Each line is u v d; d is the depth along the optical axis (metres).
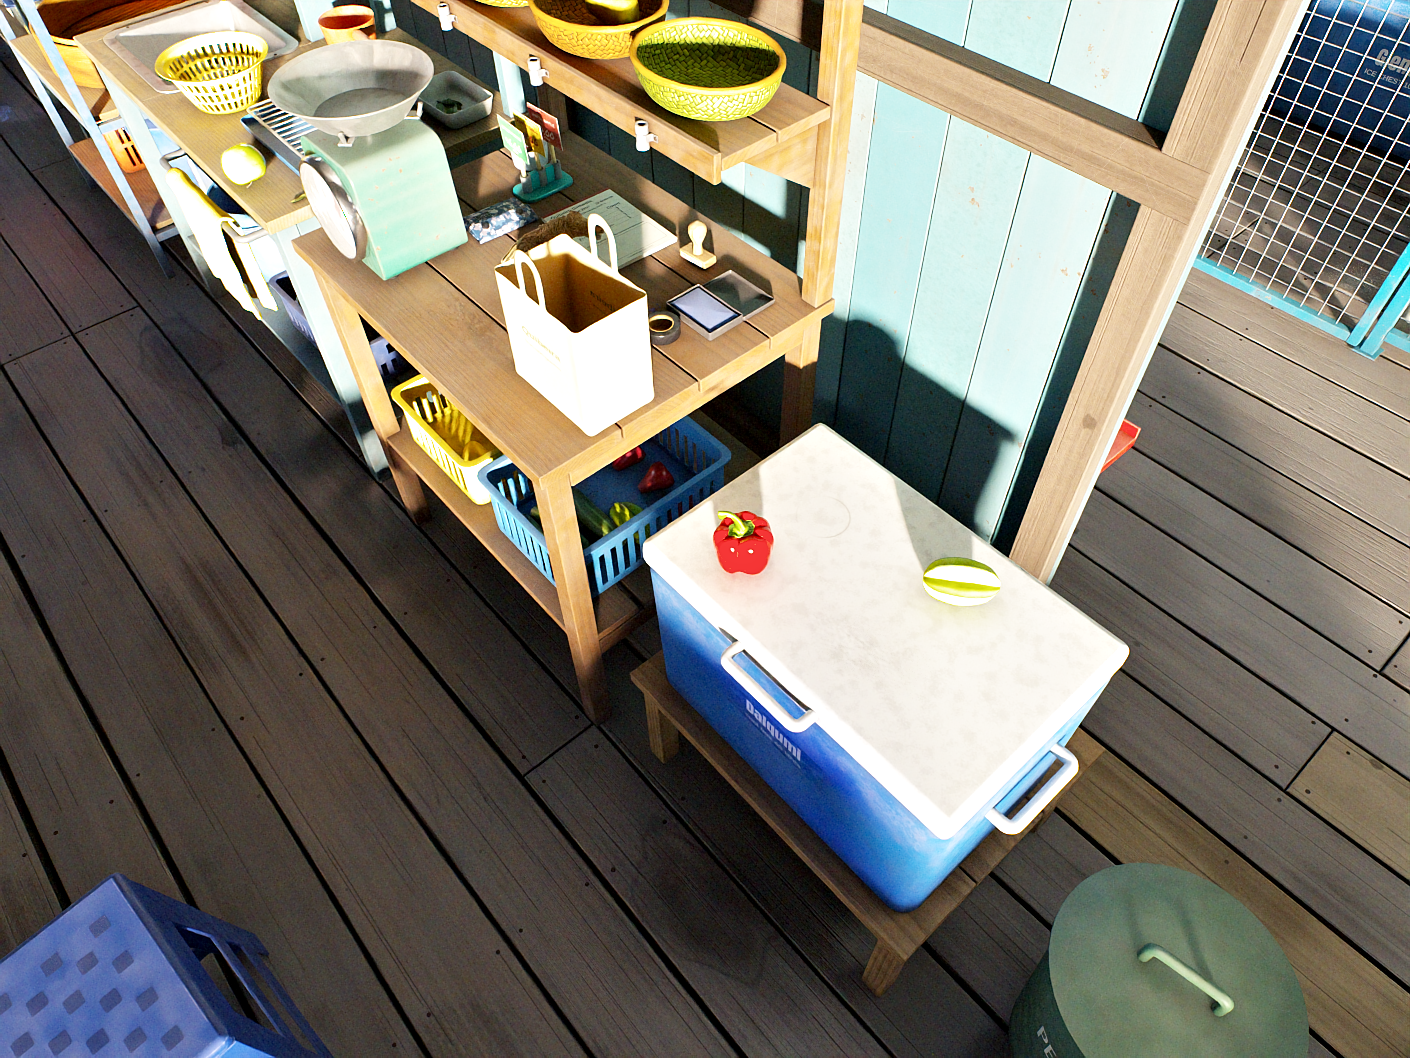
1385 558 2.203
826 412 2.037
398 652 2.097
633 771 1.911
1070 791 1.865
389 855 1.815
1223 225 3.029
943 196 1.491
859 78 1.496
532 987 1.663
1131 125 1.185
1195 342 2.686
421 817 1.861
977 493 1.800
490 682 2.044
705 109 1.262
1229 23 1.017
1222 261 2.913
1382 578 2.168
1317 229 3.007
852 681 1.257
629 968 1.679
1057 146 1.244
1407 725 1.940
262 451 2.491
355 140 1.552
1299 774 1.880
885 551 1.391
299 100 1.523
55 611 2.184
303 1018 1.558
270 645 2.116
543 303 1.286
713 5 1.657
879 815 1.266
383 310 1.606
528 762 1.926
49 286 2.953
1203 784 1.870
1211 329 2.719
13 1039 1.190
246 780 1.915
